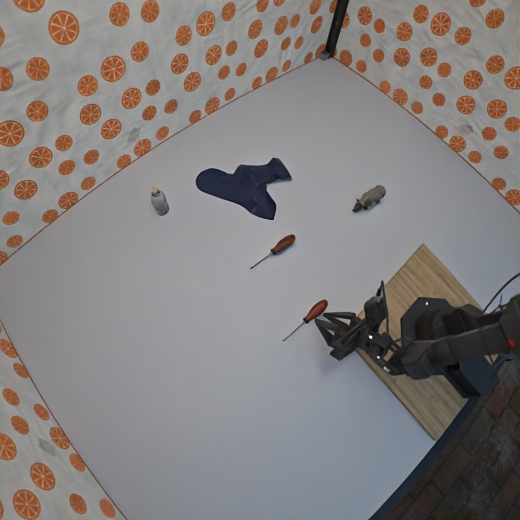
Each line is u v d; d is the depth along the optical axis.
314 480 0.621
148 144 0.843
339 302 0.743
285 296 0.745
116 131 0.722
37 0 0.382
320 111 0.933
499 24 0.573
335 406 0.671
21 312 0.718
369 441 0.647
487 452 1.309
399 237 0.801
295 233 0.794
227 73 0.815
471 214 0.834
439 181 0.866
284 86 0.966
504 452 1.307
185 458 0.632
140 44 0.570
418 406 0.655
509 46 0.588
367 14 0.810
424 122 0.931
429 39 0.727
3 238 0.701
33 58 0.448
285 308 0.737
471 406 0.671
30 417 0.565
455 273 0.774
